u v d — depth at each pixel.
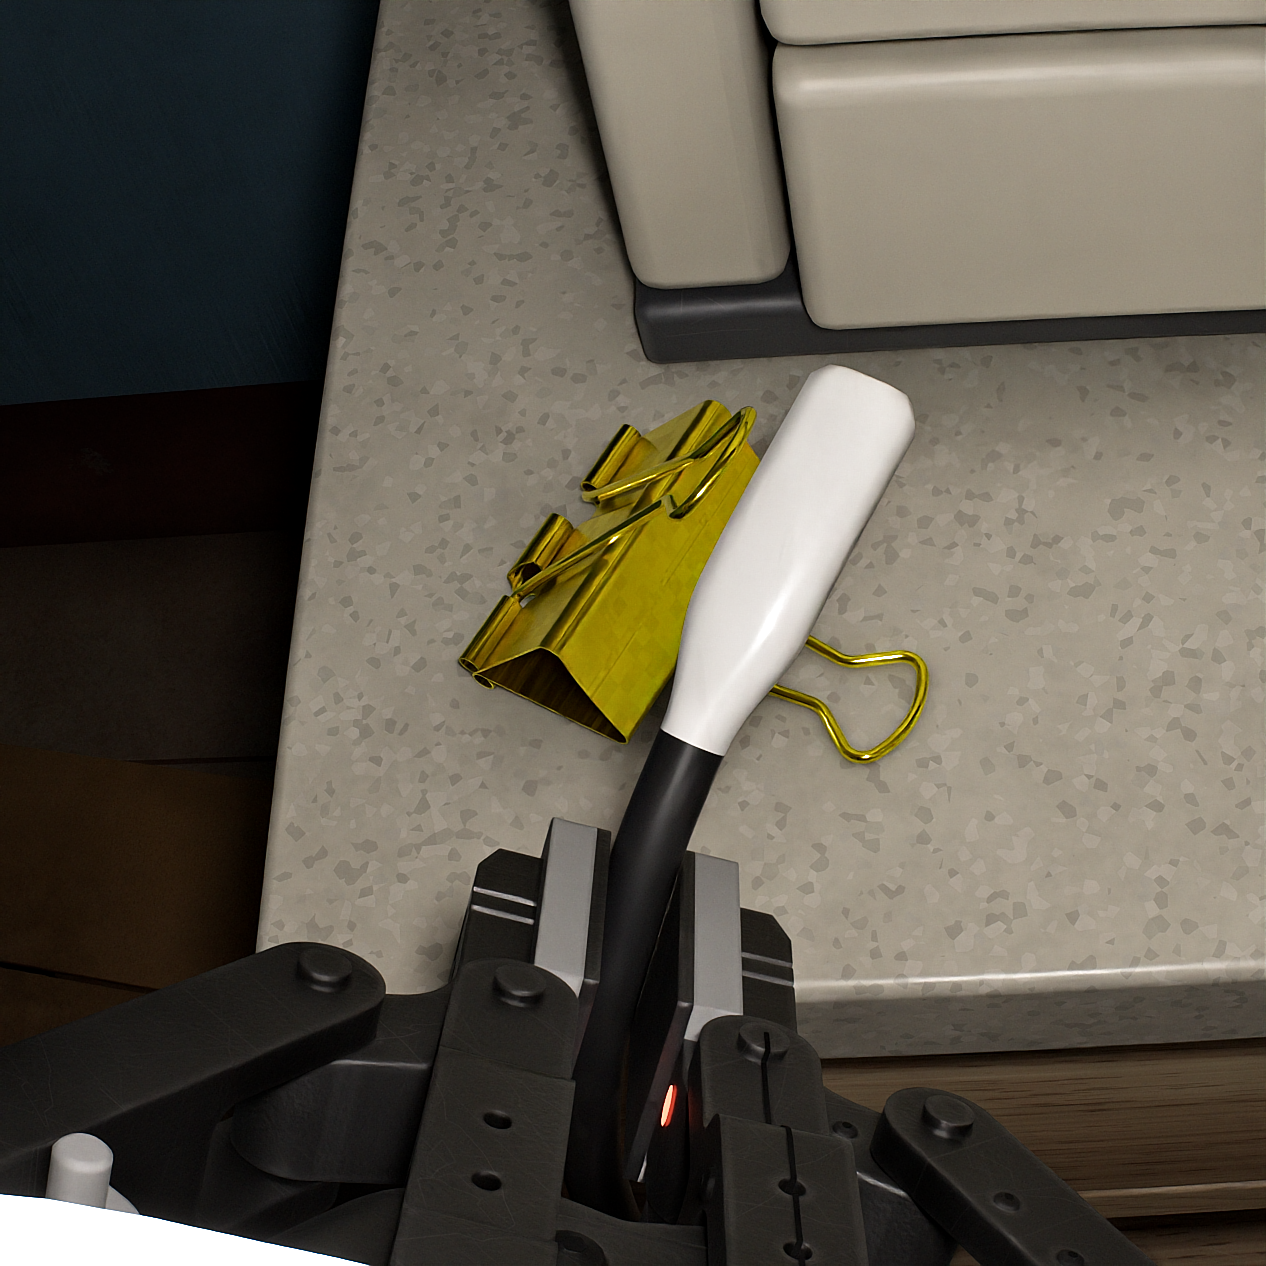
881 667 0.373
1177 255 0.362
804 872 0.356
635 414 0.406
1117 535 0.379
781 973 0.245
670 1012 0.230
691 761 0.248
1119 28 0.332
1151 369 0.396
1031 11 0.318
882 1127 0.214
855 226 0.360
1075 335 0.397
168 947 1.013
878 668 0.373
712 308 0.396
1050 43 0.332
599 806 0.367
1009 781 0.359
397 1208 0.183
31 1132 0.177
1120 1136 0.448
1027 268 0.367
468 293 0.426
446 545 0.397
